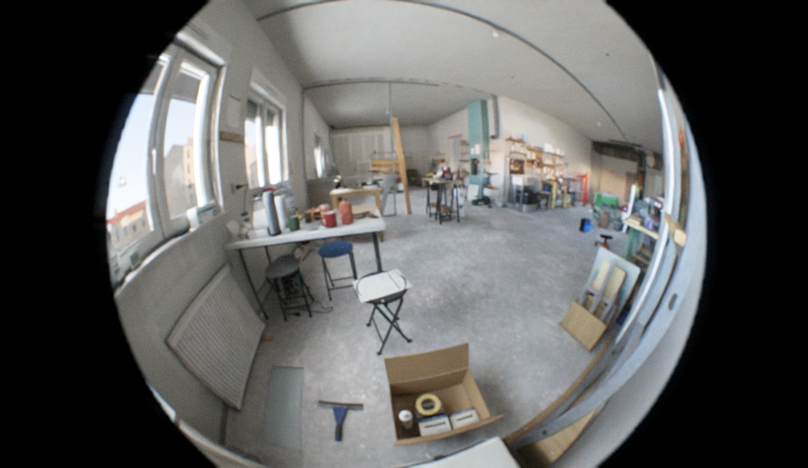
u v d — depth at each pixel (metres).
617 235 2.364
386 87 3.491
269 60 1.187
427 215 4.039
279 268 1.208
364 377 0.875
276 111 1.917
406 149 8.571
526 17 0.766
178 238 0.452
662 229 0.240
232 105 0.845
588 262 1.732
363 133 7.769
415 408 0.653
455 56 2.100
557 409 0.427
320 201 3.642
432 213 4.081
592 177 5.675
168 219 0.407
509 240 2.620
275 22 0.715
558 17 0.492
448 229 3.180
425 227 3.320
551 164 4.395
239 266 1.101
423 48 1.925
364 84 3.194
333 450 0.403
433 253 2.379
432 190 7.289
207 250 0.731
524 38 1.188
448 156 6.956
